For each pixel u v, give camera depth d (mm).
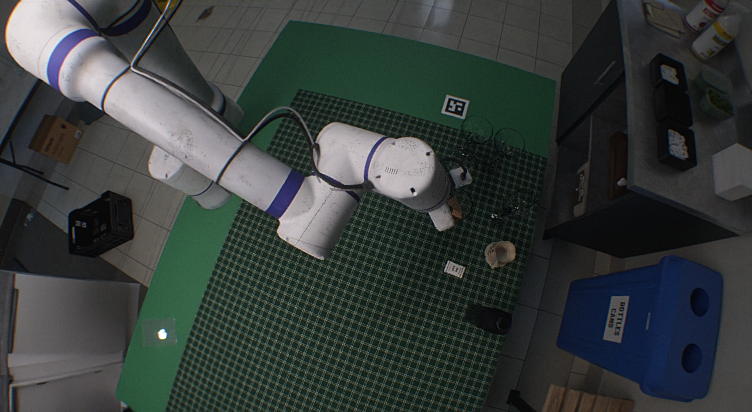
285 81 1189
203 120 397
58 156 1953
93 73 315
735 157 685
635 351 854
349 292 941
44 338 956
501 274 923
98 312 1297
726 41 769
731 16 708
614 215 1022
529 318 1526
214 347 913
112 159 2022
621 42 1040
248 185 426
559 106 1716
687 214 791
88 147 2091
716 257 841
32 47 264
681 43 935
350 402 845
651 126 835
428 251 960
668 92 835
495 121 1073
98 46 317
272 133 1122
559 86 1915
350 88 1154
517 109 1083
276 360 893
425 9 2187
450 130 1072
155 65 521
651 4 984
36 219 1945
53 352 987
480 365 851
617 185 1167
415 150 434
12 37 249
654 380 714
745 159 666
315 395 857
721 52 895
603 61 1196
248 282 969
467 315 856
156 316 954
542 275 1583
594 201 1178
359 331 906
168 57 532
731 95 840
